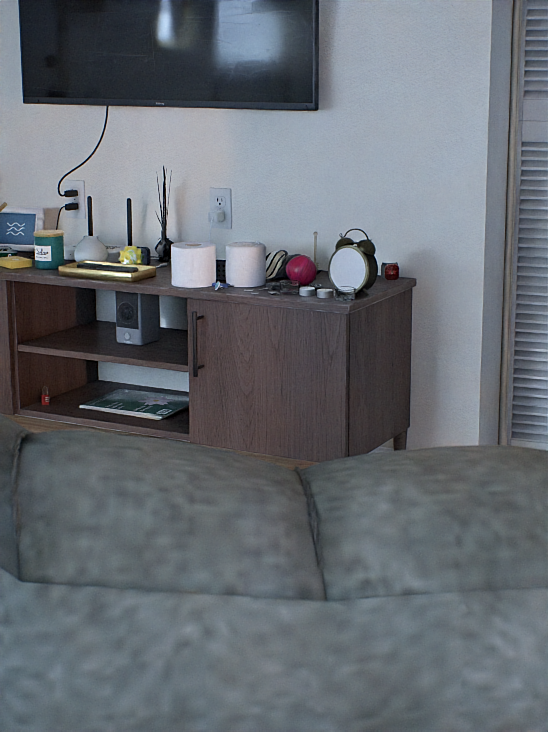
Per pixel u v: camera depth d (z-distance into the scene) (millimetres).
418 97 3605
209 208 3970
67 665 780
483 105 3528
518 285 3848
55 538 793
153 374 4161
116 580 787
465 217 3612
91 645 780
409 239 3699
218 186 3941
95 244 3871
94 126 4097
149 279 3698
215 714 786
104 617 781
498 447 907
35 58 4061
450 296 3677
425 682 805
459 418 3737
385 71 3633
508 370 3857
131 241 4056
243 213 3921
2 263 3907
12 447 833
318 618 798
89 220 4100
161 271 3820
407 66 3602
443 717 810
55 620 781
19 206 4288
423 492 842
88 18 3947
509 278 3764
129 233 4051
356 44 3656
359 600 800
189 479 825
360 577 808
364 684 802
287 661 794
